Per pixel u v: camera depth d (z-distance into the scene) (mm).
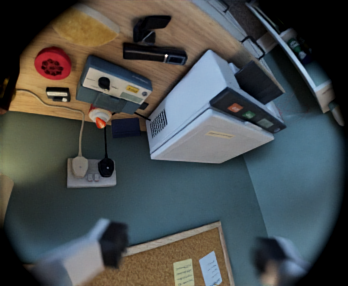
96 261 70
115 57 346
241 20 938
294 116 922
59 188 440
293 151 922
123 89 385
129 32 298
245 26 983
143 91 405
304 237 825
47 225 387
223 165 987
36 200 393
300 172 884
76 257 60
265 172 1059
